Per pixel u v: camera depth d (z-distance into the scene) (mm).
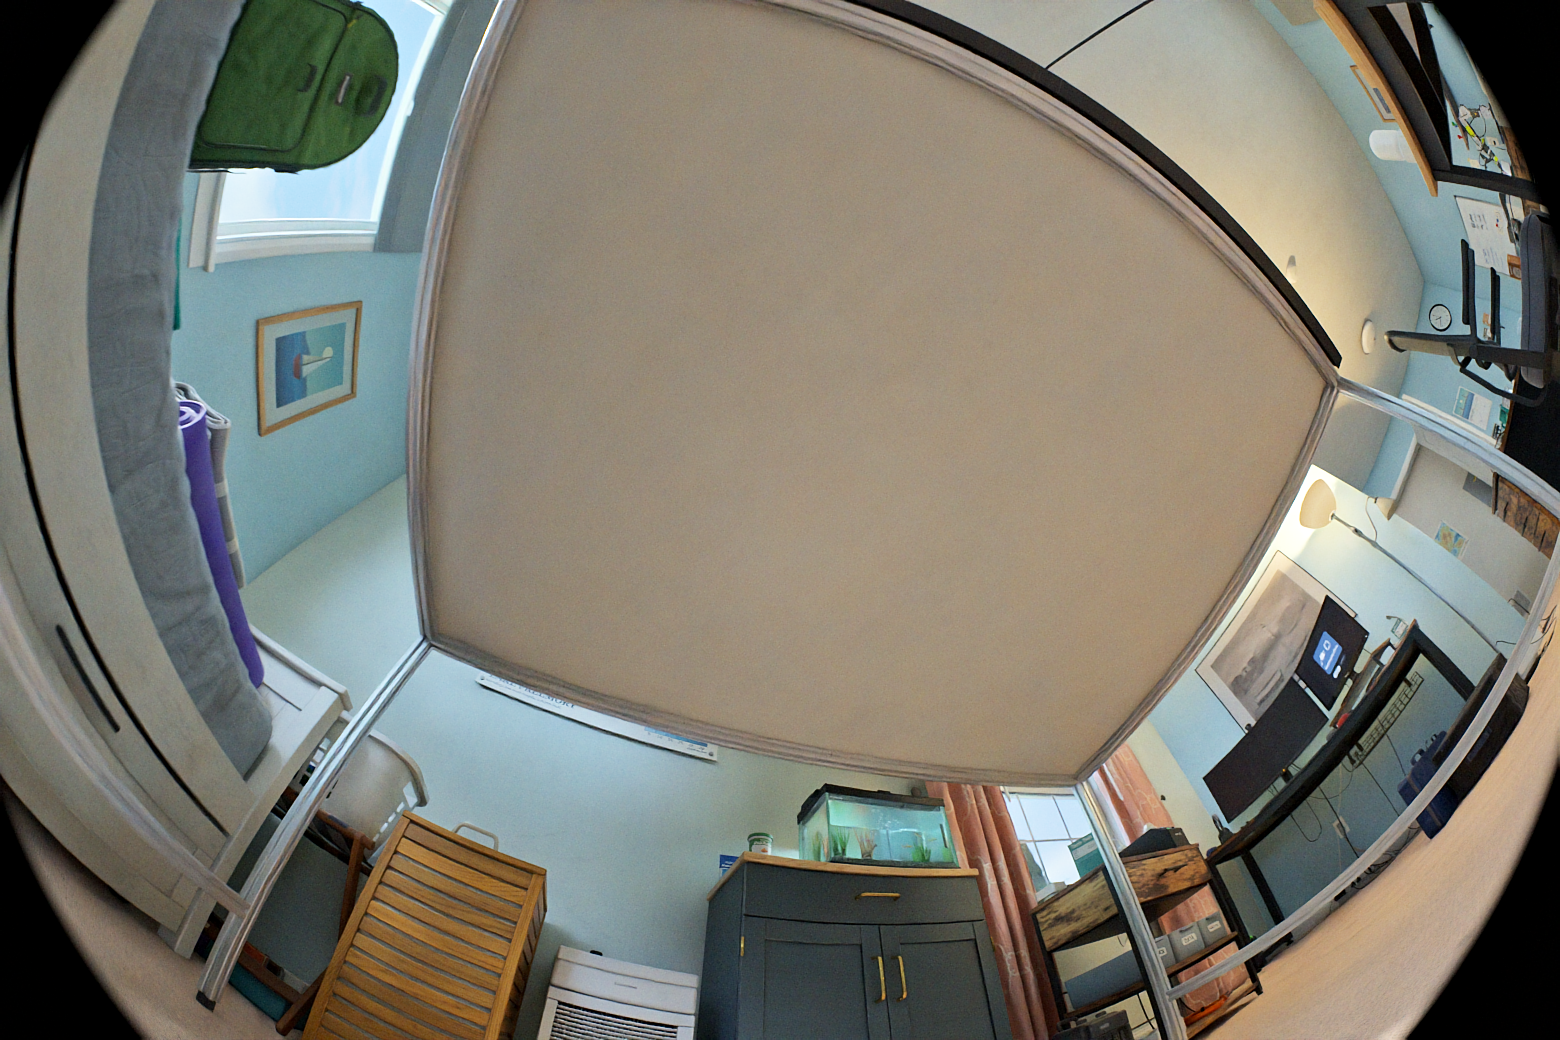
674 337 617
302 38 243
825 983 692
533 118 479
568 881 987
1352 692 1060
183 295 598
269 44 197
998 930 1038
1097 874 906
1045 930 945
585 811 1201
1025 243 549
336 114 428
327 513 1638
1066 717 945
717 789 1445
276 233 893
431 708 1253
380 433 1913
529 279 578
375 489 1990
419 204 1502
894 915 872
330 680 743
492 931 568
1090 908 858
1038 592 788
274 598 1207
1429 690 698
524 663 878
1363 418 2020
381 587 1552
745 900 832
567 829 1126
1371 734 986
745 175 527
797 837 1365
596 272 578
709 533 742
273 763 523
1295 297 500
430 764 1092
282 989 229
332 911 572
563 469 699
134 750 185
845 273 580
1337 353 527
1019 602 797
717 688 886
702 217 550
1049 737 975
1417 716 724
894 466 692
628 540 749
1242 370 596
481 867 670
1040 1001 781
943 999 678
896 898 903
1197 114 1405
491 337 611
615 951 859
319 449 1492
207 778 327
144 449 244
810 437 675
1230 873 1389
